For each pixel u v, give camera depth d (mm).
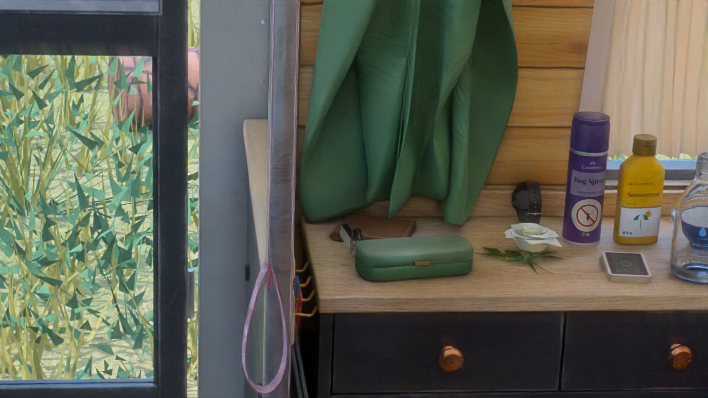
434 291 2141
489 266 2234
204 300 2441
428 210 2412
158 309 2462
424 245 2190
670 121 2379
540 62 2371
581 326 2177
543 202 2427
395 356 2163
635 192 2306
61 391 2488
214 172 2374
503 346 2175
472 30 2209
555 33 2358
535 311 2163
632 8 2328
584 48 2371
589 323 2177
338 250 2271
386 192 2315
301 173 2307
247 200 2386
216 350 2470
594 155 2278
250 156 2180
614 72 2352
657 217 2329
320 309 2117
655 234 2338
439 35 2247
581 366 2198
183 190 2400
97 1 2286
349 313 2135
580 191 2297
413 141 2293
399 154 2273
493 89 2333
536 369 2192
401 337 2155
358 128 2316
